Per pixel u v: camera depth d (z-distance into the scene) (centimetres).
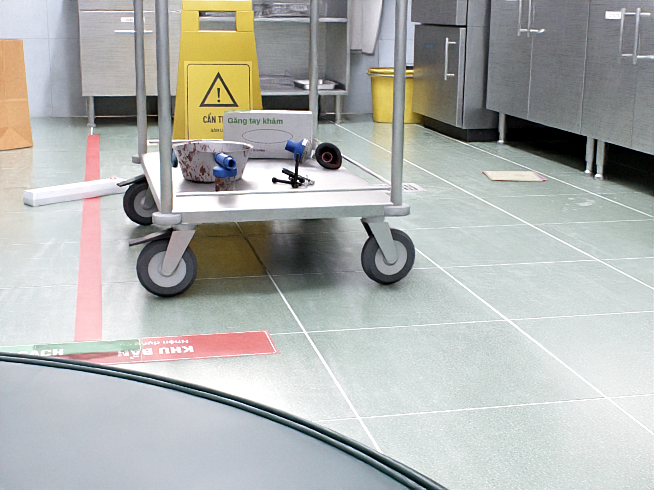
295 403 151.8
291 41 533.3
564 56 360.2
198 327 186.7
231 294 208.0
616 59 324.0
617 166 379.9
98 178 341.2
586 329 188.1
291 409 149.6
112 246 247.4
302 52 535.9
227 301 203.1
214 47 295.7
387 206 207.1
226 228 268.5
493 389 158.2
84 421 24.7
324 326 188.1
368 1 540.0
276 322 190.1
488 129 444.1
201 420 25.2
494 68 424.5
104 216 281.6
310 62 275.9
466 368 167.2
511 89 407.8
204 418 25.3
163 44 189.0
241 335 182.3
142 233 261.6
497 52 420.6
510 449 137.0
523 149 421.8
